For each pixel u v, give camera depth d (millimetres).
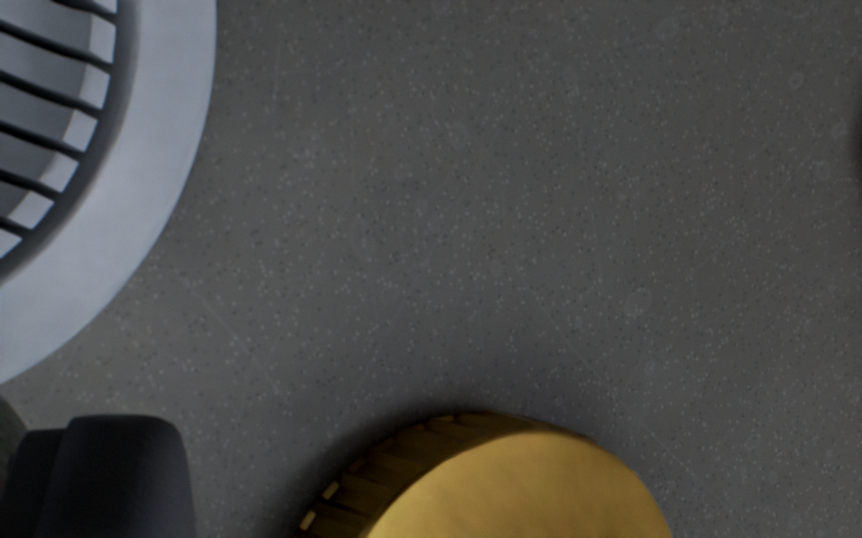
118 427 164
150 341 331
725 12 394
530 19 367
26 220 291
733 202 404
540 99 371
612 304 389
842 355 429
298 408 350
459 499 355
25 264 290
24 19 294
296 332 348
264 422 347
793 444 425
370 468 357
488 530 360
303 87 341
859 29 417
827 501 434
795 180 413
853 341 430
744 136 402
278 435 349
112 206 297
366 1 346
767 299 413
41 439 164
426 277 362
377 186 353
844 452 434
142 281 329
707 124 396
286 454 350
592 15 375
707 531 414
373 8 347
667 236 395
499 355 375
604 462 374
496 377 375
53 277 293
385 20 348
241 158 336
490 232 369
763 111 404
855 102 419
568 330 384
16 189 292
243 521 347
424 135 357
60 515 152
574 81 375
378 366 359
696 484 410
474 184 365
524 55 367
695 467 409
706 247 401
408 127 355
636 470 399
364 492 352
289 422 350
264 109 337
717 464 412
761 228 409
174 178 302
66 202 295
